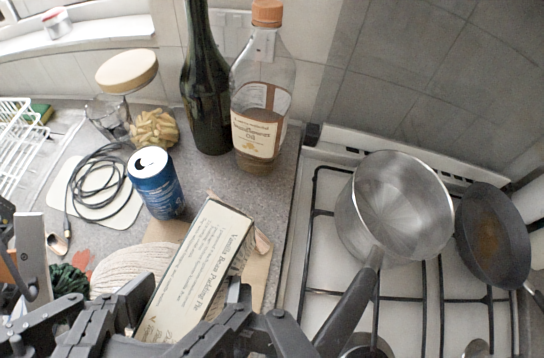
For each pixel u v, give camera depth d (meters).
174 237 0.342
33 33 0.374
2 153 0.394
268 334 0.088
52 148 0.413
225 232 0.131
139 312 0.111
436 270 0.383
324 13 0.277
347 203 0.315
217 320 0.087
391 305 0.350
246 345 0.091
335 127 0.421
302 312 0.339
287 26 0.306
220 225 0.132
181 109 0.482
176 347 0.061
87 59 0.385
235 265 0.144
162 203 0.303
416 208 0.384
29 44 0.339
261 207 0.384
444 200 0.316
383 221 0.376
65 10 0.316
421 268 0.385
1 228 0.161
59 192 0.356
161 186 0.277
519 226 0.360
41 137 0.426
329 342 0.188
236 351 0.091
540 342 0.265
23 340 0.051
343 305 0.211
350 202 0.304
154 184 0.266
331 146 0.468
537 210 0.365
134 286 0.111
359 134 0.421
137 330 0.105
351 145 0.451
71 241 0.320
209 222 0.132
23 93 0.486
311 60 0.352
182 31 0.330
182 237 0.343
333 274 0.372
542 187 0.346
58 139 0.426
